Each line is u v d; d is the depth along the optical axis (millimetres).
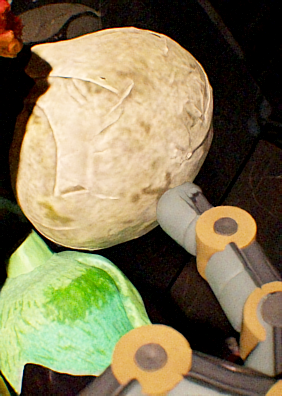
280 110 1733
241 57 1763
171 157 144
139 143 134
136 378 79
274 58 1713
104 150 130
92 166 131
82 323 147
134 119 131
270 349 88
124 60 131
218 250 111
